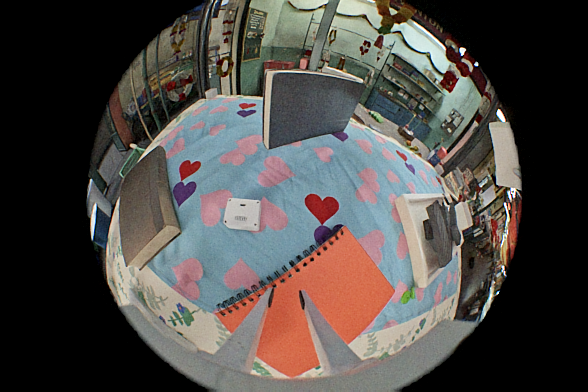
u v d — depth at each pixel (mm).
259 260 176
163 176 161
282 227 207
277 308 135
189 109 329
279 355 92
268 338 107
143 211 111
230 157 252
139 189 121
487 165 820
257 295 137
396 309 158
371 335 130
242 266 165
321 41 291
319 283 163
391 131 961
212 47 1311
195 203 191
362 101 2382
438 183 416
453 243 251
